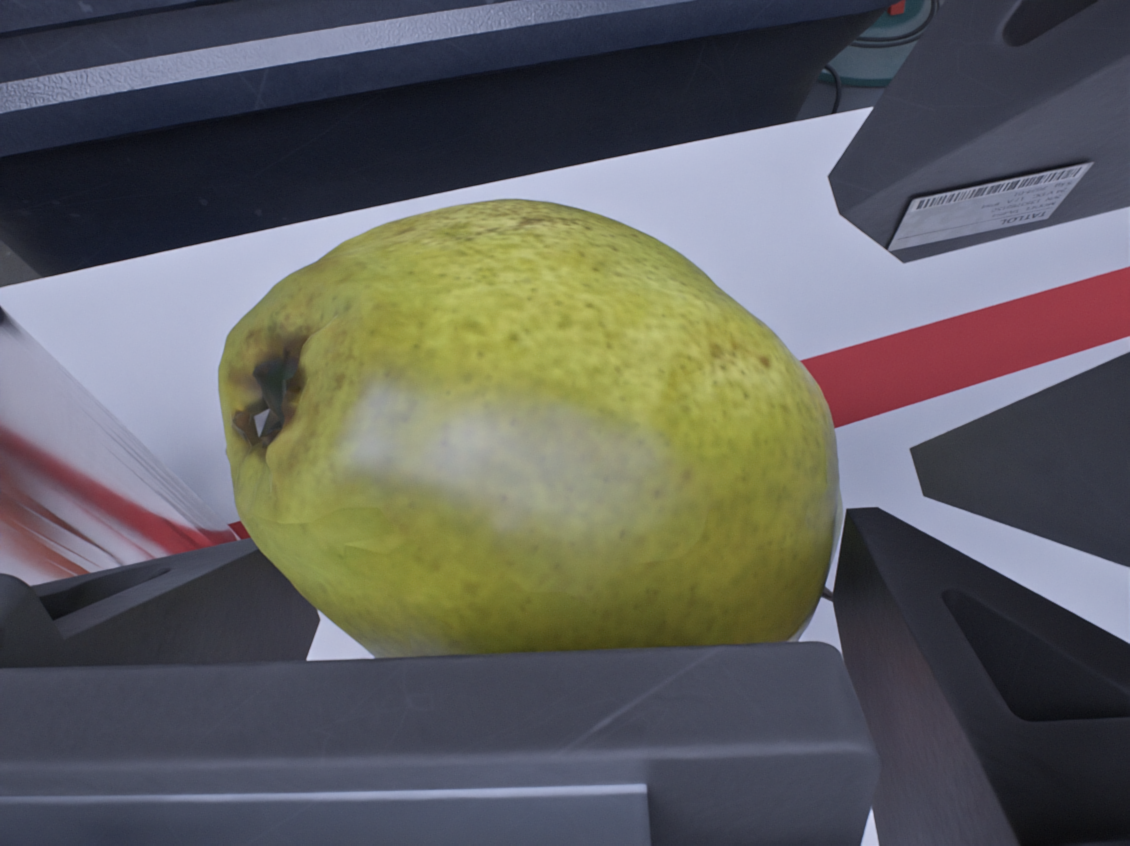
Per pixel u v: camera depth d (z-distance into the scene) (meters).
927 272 0.350
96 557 0.156
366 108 0.383
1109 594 0.280
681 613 0.064
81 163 0.362
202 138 0.370
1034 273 0.352
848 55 1.031
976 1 0.058
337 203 0.463
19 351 0.136
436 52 0.355
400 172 0.454
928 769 0.073
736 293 0.339
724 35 0.403
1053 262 0.356
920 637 0.075
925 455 0.058
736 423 0.065
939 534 0.288
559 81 0.406
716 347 0.068
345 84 0.356
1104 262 0.358
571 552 0.059
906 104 0.062
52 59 0.311
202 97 0.339
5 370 0.128
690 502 0.061
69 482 0.144
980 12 0.058
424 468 0.058
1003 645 0.078
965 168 0.061
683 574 0.062
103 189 0.389
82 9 0.290
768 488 0.066
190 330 0.317
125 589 0.079
